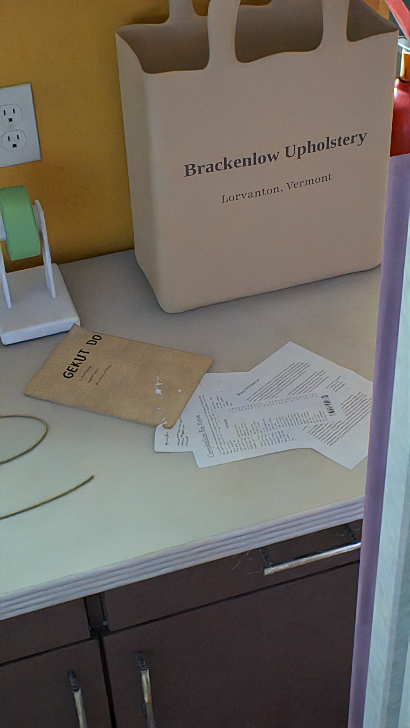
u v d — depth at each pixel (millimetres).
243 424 1354
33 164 1555
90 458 1320
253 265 1532
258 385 1411
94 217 1638
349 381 1410
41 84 1488
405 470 323
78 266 1647
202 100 1353
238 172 1432
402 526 337
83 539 1219
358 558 1416
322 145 1450
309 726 1621
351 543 1339
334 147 1458
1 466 1316
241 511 1242
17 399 1411
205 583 1347
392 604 361
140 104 1393
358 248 1575
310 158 1455
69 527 1234
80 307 1564
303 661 1515
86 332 1509
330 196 1505
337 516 1257
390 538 348
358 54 1387
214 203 1450
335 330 1498
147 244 1551
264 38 1510
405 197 293
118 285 1603
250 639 1446
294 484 1272
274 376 1424
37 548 1211
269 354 1463
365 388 1399
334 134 1446
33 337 1503
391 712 399
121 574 1197
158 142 1370
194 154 1398
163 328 1517
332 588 1436
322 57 1369
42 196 1590
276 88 1372
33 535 1227
